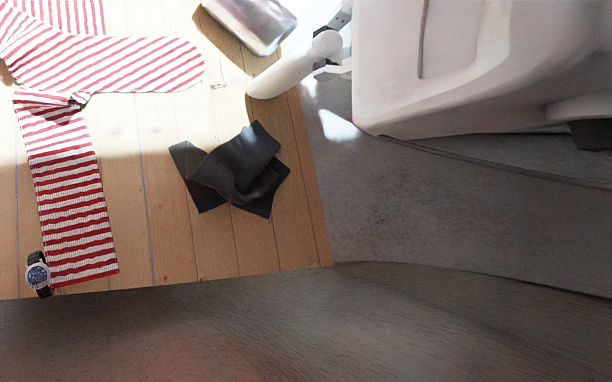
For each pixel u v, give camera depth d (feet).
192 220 1.270
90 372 1.127
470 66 0.687
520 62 0.636
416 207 1.309
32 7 1.431
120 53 1.407
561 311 1.805
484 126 0.723
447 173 1.344
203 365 0.924
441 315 1.341
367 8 0.880
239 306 1.632
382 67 0.796
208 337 1.097
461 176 1.343
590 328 1.741
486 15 0.707
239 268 1.235
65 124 1.329
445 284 1.953
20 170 1.294
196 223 1.268
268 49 1.287
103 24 1.436
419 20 0.774
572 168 1.359
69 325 1.613
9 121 1.338
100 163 1.309
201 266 1.233
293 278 1.822
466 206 1.317
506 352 1.205
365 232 1.280
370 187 1.321
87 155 1.298
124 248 1.240
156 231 1.257
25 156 1.307
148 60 1.404
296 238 1.265
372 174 1.334
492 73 0.648
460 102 0.664
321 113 1.388
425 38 0.759
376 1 0.867
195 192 1.283
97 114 1.355
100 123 1.347
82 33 1.419
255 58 1.434
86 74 1.368
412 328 1.258
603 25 0.625
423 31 0.766
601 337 1.710
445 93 0.676
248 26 1.287
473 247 1.286
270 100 1.391
